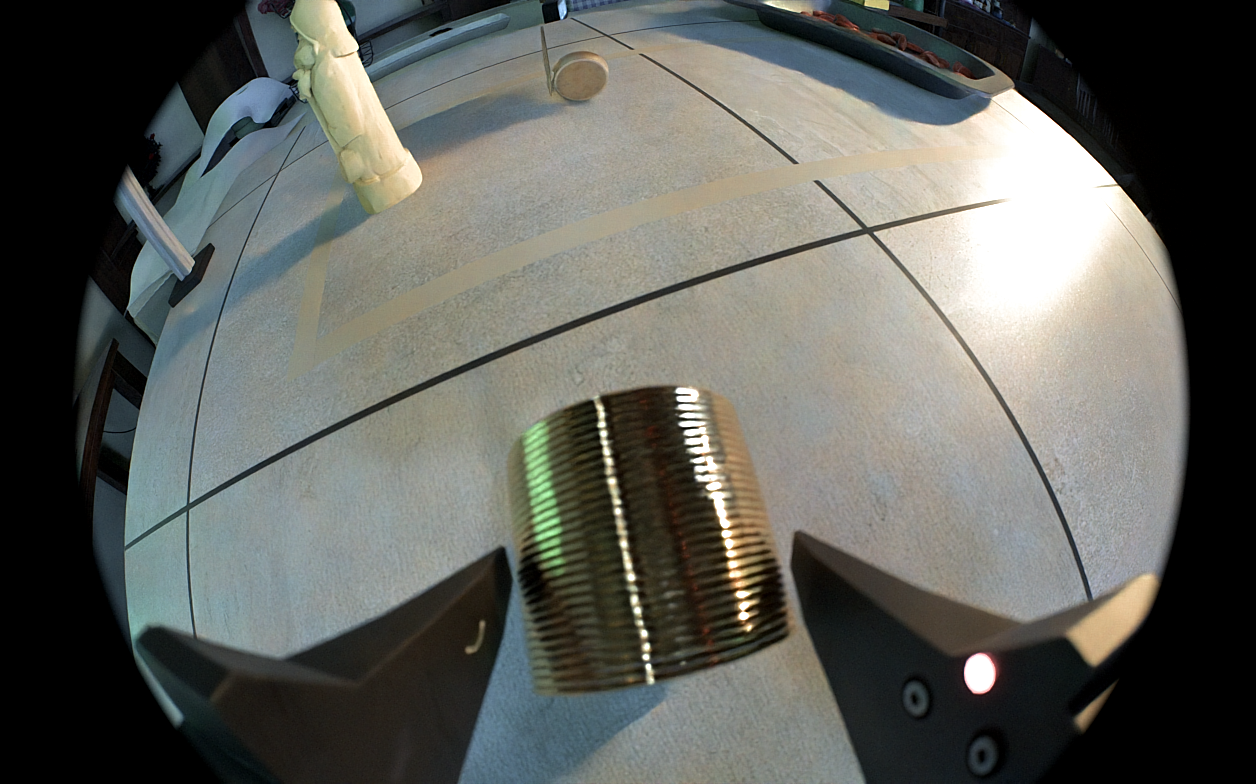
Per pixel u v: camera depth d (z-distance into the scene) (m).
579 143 0.270
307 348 0.210
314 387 0.196
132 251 0.972
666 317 0.191
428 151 0.298
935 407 0.159
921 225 0.210
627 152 0.258
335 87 0.172
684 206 0.226
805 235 0.209
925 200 0.222
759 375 0.174
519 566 0.101
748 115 0.275
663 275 0.203
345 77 0.173
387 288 0.222
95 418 0.478
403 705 0.052
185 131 0.859
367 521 0.160
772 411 0.166
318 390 0.195
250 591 0.146
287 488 0.170
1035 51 1.822
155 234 0.221
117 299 0.948
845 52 0.358
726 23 0.419
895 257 0.199
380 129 0.222
